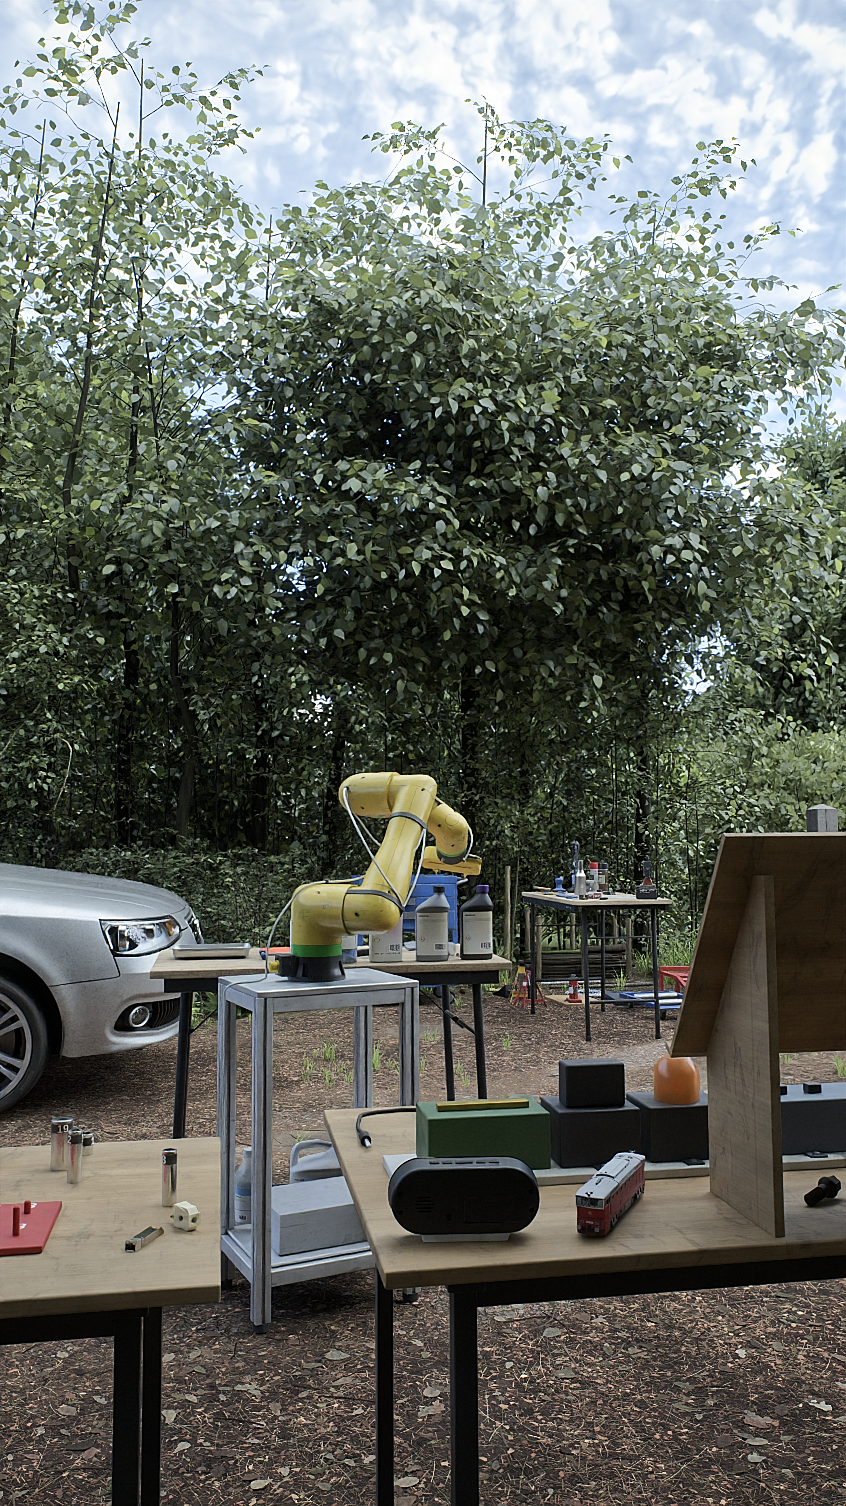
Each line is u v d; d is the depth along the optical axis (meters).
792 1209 1.286
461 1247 1.172
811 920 1.296
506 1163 1.203
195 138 9.841
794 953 1.316
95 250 10.040
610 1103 1.441
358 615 9.041
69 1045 4.857
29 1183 1.399
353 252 9.817
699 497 8.854
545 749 10.290
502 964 3.342
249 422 8.434
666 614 8.937
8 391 9.061
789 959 1.319
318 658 9.403
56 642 8.136
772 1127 1.204
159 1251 1.165
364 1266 2.819
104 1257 1.149
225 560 8.972
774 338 9.298
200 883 8.848
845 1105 1.481
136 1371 1.094
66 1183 1.398
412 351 8.599
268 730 10.612
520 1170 1.193
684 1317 2.770
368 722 8.949
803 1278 1.222
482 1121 1.396
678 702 10.307
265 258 10.897
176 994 5.195
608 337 8.461
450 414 8.378
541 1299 1.171
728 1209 1.287
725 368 9.280
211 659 9.289
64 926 4.877
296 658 9.032
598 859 10.567
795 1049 1.390
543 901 7.222
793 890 1.271
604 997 7.685
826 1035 1.387
